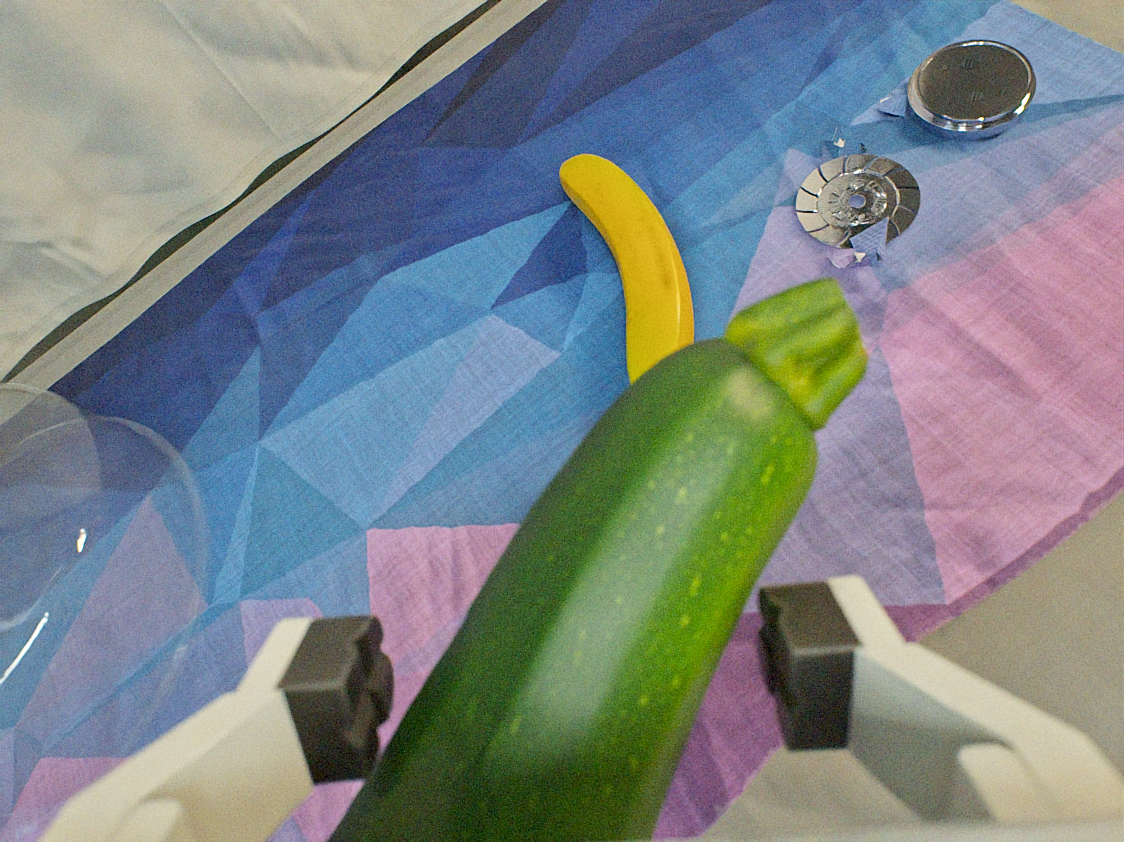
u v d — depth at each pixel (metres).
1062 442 0.280
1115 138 0.324
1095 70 0.340
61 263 0.446
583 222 0.390
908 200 0.337
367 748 0.098
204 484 0.390
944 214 0.332
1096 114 0.331
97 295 0.476
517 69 0.453
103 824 0.073
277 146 0.479
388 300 0.406
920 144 0.351
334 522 0.358
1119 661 0.248
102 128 0.409
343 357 0.399
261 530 0.368
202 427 0.407
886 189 0.343
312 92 0.459
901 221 0.333
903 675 0.083
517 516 0.332
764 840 0.058
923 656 0.086
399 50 0.481
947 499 0.284
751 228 0.359
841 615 0.095
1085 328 0.295
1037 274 0.309
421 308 0.397
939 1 0.382
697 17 0.428
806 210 0.350
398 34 0.474
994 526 0.275
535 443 0.344
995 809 0.065
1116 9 0.352
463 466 0.350
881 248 0.325
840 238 0.339
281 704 0.091
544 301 0.376
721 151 0.383
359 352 0.397
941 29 0.375
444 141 0.446
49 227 0.426
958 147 0.344
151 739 0.338
